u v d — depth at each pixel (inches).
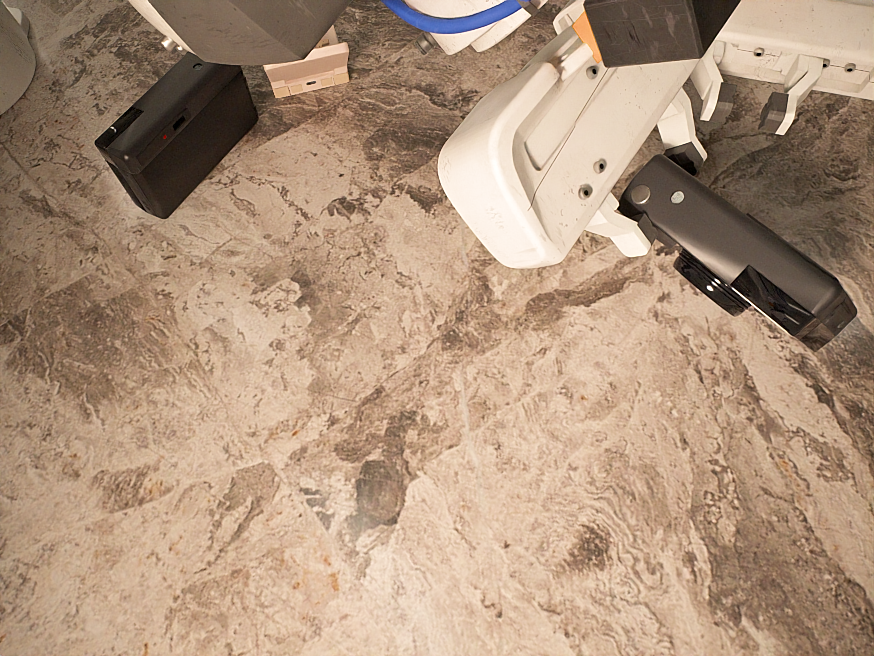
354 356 17.99
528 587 15.13
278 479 16.48
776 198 19.99
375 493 16.24
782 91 22.03
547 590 15.08
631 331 18.07
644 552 15.40
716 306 18.35
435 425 17.00
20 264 19.78
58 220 20.50
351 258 19.49
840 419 16.73
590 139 13.12
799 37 15.74
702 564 15.23
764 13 16.05
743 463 16.29
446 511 15.98
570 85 13.02
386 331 18.32
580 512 15.87
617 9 10.60
